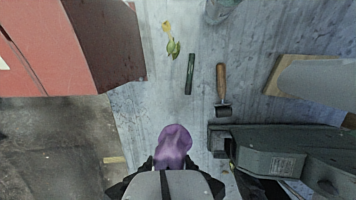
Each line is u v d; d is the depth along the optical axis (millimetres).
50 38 146
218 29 326
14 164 1568
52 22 141
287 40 333
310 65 294
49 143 1471
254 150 321
